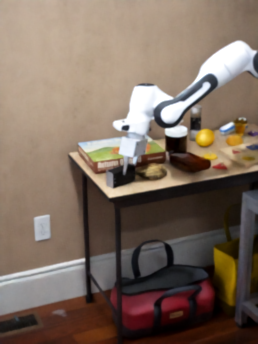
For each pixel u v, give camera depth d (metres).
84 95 2.748
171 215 3.142
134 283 2.944
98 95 2.773
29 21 2.550
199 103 2.979
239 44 2.361
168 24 2.781
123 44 2.734
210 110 3.015
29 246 2.903
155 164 2.546
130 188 2.449
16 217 2.828
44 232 2.900
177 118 2.322
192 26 2.828
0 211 2.789
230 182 2.601
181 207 3.148
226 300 2.910
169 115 2.309
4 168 2.726
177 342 2.766
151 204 3.075
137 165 2.621
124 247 3.103
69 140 2.795
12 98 2.633
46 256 2.955
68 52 2.655
